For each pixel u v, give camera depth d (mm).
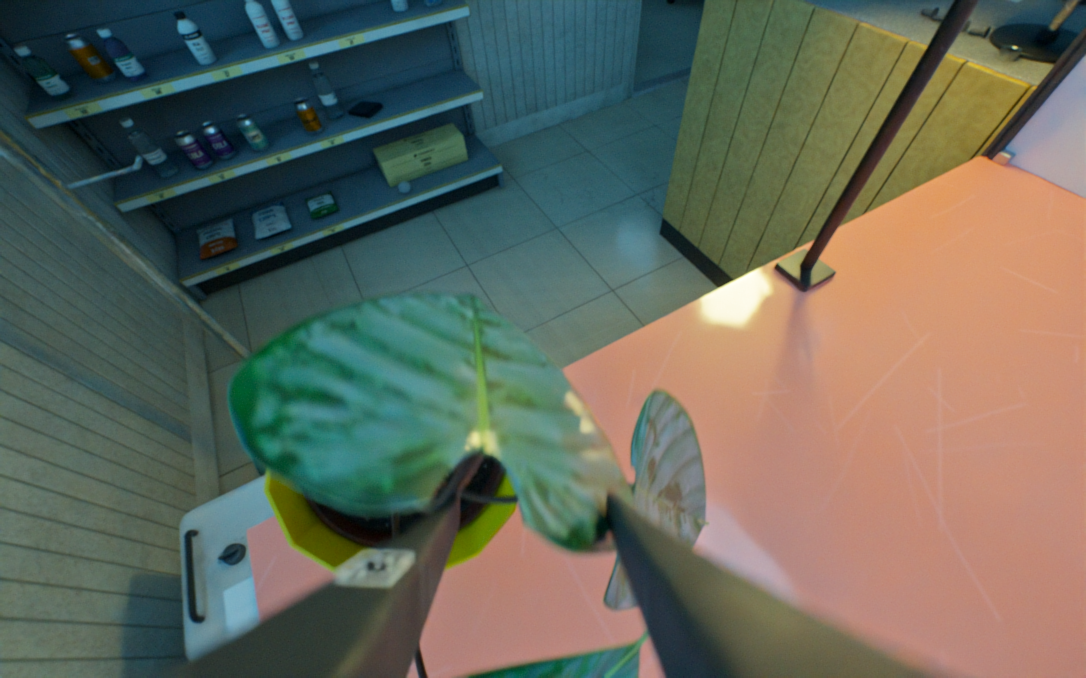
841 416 520
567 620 416
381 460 127
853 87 1026
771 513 462
